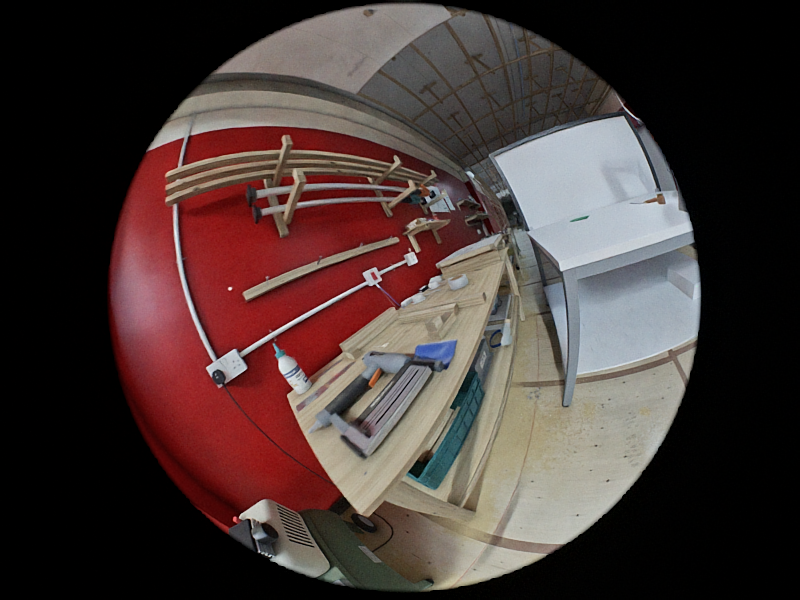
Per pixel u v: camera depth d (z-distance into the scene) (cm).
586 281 98.4
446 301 65.6
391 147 151.4
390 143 152.7
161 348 17.3
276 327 56.3
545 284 136.3
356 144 110.8
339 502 43.1
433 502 19.0
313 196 77.6
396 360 36.8
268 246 58.3
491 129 221.1
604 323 56.2
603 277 84.6
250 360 45.5
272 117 54.0
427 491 34.2
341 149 97.6
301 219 71.4
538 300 161.5
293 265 66.1
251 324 49.0
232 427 30.8
